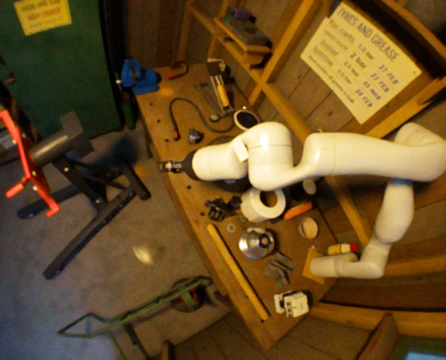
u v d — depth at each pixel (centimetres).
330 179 78.1
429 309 35.2
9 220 93.8
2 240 85.6
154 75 81.8
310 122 83.8
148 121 78.1
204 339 101.2
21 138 51.4
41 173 59.9
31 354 62.3
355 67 55.5
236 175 32.4
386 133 50.9
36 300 82.4
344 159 24.2
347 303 68.6
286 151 25.4
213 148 35.1
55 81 80.5
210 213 66.8
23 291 80.2
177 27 135.3
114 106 129.1
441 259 43.3
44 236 103.4
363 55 51.0
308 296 68.7
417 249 54.9
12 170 107.5
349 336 49.6
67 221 115.3
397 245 62.9
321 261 68.1
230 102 99.9
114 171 128.8
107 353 87.4
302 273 72.1
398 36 38.2
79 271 105.2
